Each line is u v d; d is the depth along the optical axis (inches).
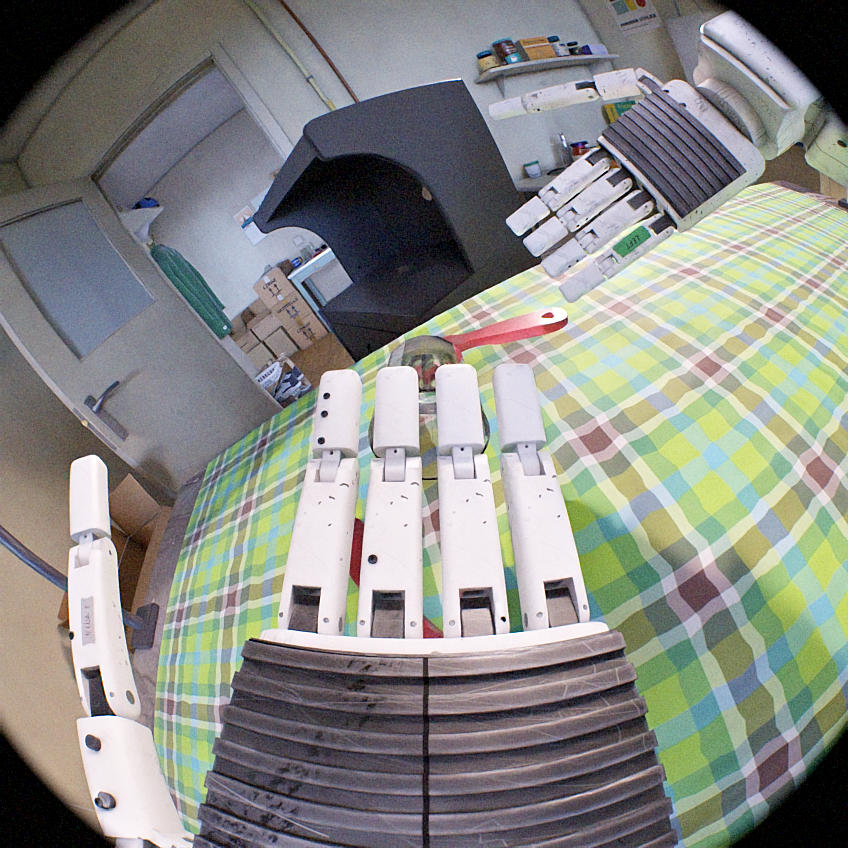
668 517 5.16
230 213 104.37
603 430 7.26
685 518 4.94
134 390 33.40
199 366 48.07
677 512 5.11
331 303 38.82
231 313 132.30
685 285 8.85
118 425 29.30
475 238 22.19
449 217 20.29
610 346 8.90
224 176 93.12
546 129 41.44
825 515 2.84
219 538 12.09
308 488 3.46
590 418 7.68
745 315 6.66
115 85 15.08
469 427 3.80
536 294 12.88
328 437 3.82
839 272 4.40
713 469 5.12
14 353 20.17
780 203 8.53
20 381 21.13
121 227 34.14
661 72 22.69
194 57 19.33
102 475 2.92
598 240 6.25
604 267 6.46
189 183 89.26
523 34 27.06
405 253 39.43
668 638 3.77
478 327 13.15
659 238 5.34
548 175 42.23
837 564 2.15
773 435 4.53
